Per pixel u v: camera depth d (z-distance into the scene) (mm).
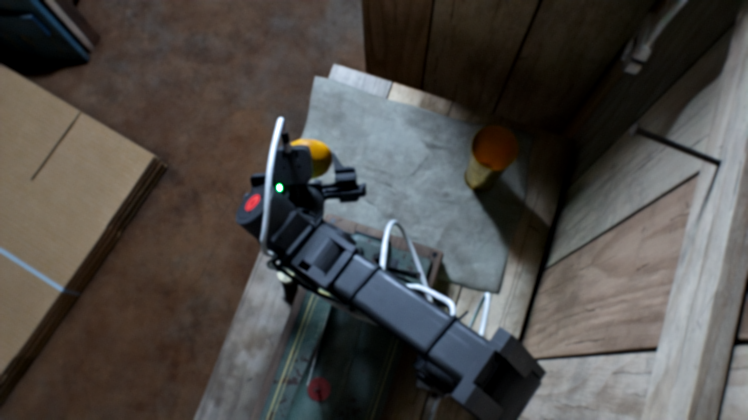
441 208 1147
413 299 697
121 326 1832
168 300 1848
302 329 1038
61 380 1798
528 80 1279
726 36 620
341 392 845
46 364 1808
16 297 1749
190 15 2065
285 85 2004
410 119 1188
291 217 778
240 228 1897
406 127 1184
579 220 983
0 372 1702
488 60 1259
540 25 1091
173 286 1858
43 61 2031
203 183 1931
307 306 1047
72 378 1799
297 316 1045
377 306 705
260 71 2017
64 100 1999
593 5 995
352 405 1010
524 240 1134
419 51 1321
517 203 1148
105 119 1983
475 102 1453
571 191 1119
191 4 2075
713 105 594
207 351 1813
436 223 1141
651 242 636
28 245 1783
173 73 2018
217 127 1973
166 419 1770
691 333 434
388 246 873
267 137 1964
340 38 2041
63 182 1824
